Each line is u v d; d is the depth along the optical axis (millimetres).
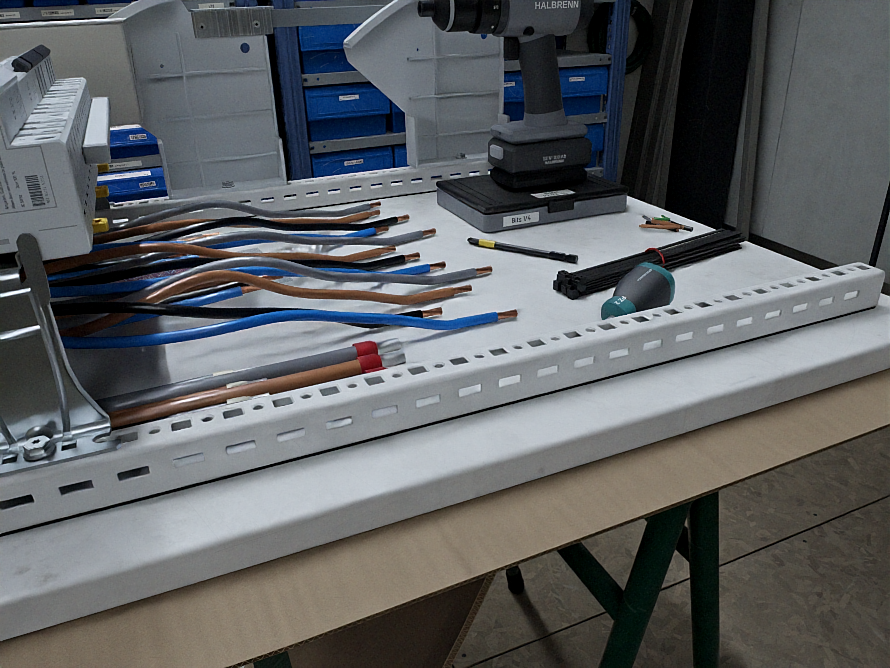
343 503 330
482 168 845
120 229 558
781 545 1439
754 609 1293
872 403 435
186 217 730
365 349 447
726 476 377
